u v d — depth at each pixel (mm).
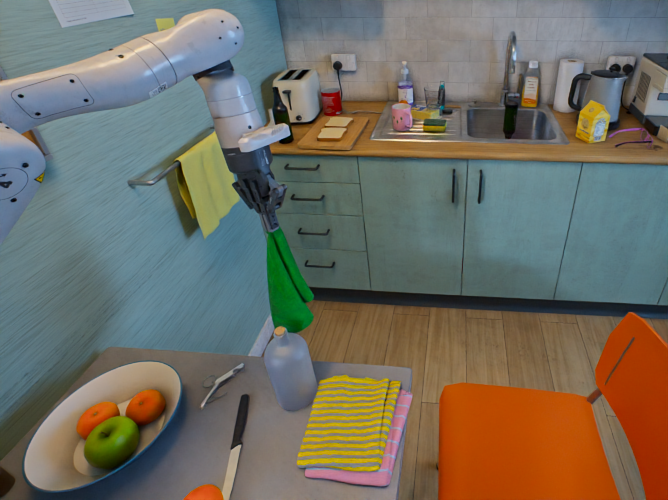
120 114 1006
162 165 1157
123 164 1020
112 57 491
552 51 1846
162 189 1160
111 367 908
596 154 1474
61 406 772
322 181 1637
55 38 843
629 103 1936
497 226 1677
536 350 1797
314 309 2024
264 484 702
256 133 621
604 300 1836
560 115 1833
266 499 683
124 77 493
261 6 1707
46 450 723
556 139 1591
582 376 1682
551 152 1493
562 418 1078
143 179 1088
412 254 1792
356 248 1802
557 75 1899
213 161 1269
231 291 1547
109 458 702
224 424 793
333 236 1778
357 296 2068
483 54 1879
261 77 1732
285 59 1968
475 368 1723
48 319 848
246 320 1669
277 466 726
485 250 1746
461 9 1788
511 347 1813
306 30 1890
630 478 1355
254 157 653
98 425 726
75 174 893
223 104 613
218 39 568
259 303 1780
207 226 1266
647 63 1682
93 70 477
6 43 757
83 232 917
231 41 581
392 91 2007
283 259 761
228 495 684
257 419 801
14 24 770
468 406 1102
